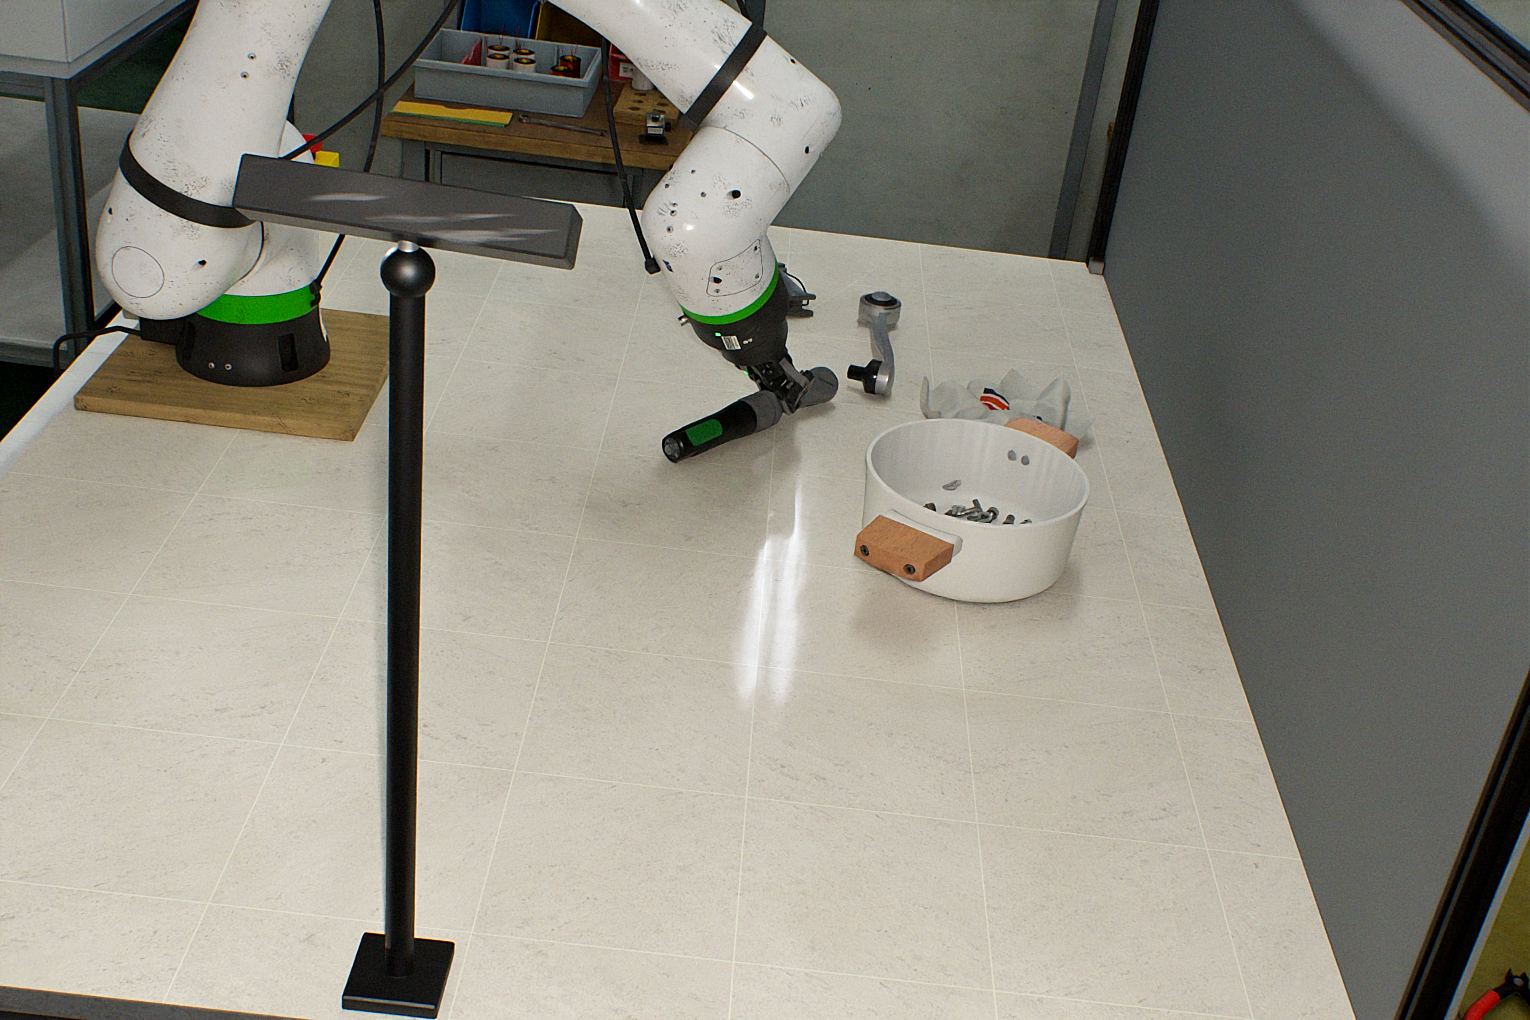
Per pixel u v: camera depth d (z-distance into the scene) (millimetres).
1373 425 1304
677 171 1599
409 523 965
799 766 1383
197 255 1563
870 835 1320
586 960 1176
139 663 1406
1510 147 1118
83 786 1272
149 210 1534
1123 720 1486
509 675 1446
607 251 2272
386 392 1861
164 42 5903
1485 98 1167
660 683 1459
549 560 1607
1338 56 1486
